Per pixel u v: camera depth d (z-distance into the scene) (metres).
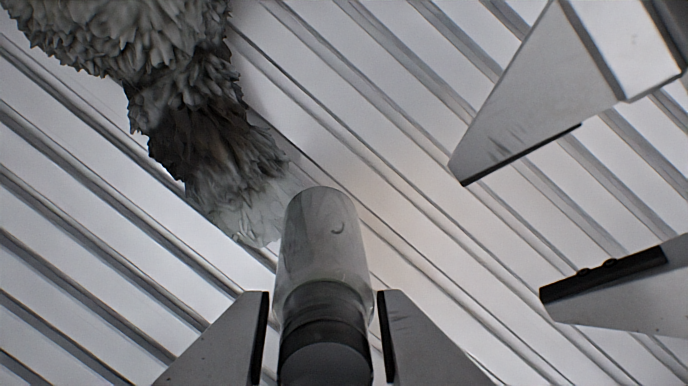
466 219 0.311
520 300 0.320
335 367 0.125
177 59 0.233
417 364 0.123
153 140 0.260
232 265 0.303
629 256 0.114
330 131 0.299
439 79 0.301
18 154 0.285
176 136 0.245
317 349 0.122
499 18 0.310
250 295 0.146
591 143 0.312
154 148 0.263
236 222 0.259
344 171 0.301
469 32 0.298
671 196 0.320
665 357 0.346
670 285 0.106
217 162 0.246
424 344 0.130
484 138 0.109
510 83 0.101
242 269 0.303
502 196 0.311
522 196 0.312
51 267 0.306
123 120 0.288
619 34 0.088
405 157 0.304
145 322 0.302
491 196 0.323
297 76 0.293
